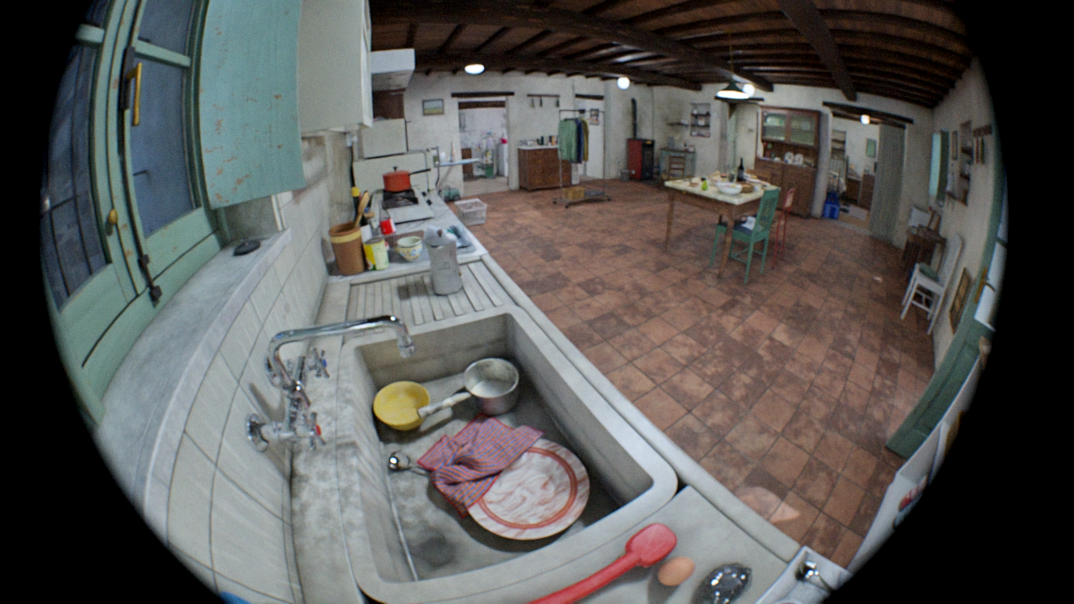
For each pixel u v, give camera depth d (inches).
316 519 7.88
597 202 204.36
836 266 87.67
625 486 14.30
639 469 13.02
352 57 23.80
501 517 13.72
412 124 204.38
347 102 24.92
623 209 186.36
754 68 141.18
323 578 4.22
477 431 22.41
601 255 123.37
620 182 270.16
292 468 10.66
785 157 169.63
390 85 62.74
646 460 13.16
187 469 2.77
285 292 20.74
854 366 38.92
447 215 63.33
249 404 9.95
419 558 10.27
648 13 89.33
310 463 11.55
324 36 21.82
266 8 14.48
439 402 21.88
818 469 21.68
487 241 143.34
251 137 17.23
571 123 179.51
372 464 15.40
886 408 20.98
